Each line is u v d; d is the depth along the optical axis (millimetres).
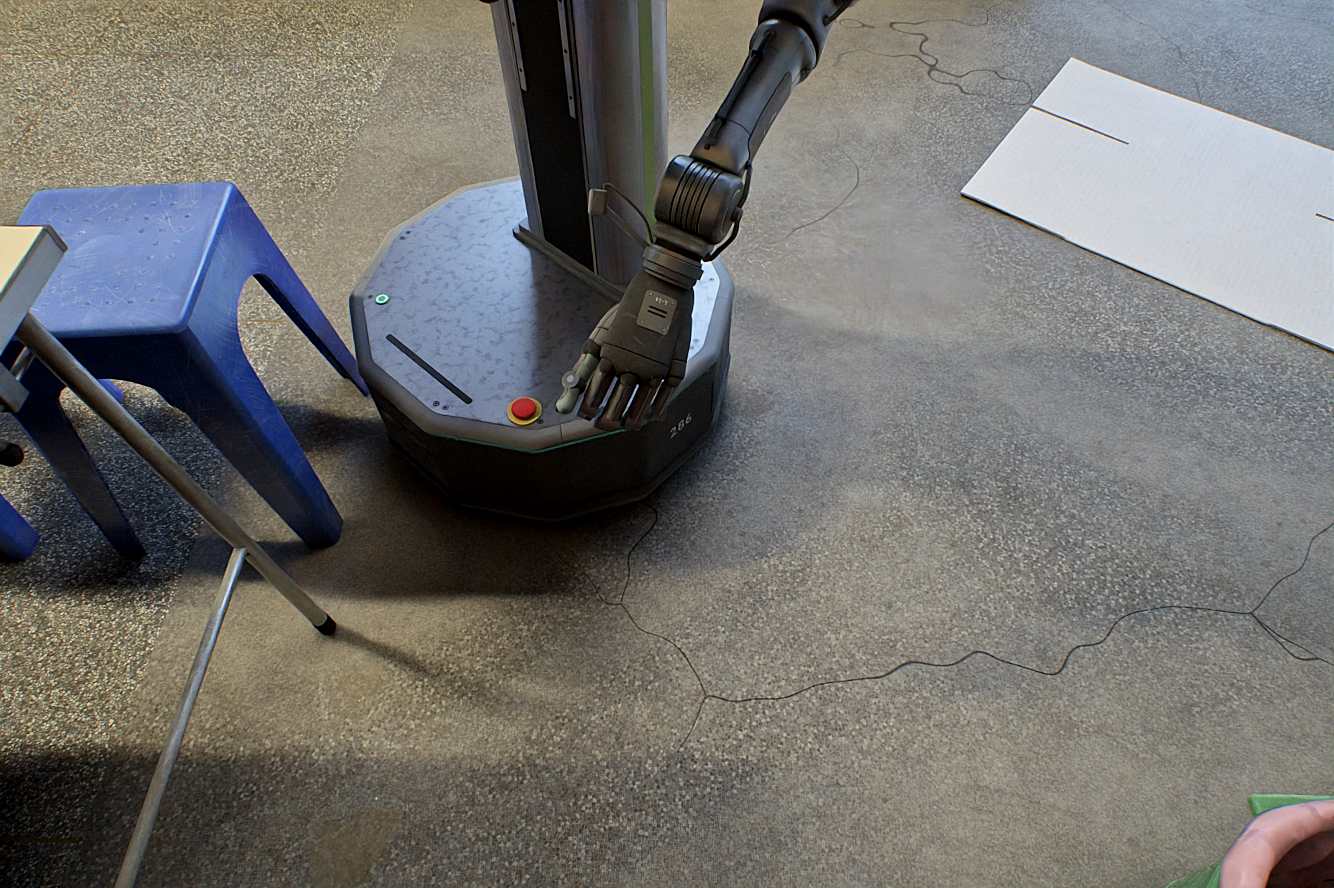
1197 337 1577
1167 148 1898
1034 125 1937
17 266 643
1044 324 1594
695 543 1325
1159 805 1104
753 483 1389
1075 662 1216
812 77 2063
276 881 1051
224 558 1308
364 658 1217
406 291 1276
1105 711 1175
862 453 1424
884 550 1319
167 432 1445
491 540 1327
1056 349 1558
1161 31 2196
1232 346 1565
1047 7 2262
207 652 937
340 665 1210
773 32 879
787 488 1383
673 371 876
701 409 1279
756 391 1499
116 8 2252
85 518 1348
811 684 1197
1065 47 2148
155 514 1352
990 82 2055
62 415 1062
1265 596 1275
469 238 1344
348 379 1513
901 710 1176
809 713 1173
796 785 1119
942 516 1354
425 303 1261
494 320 1242
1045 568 1302
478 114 1972
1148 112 1977
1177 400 1491
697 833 1085
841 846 1076
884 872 1059
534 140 1156
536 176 1212
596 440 1153
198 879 1051
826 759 1138
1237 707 1178
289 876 1054
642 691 1190
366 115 1969
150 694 1185
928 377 1519
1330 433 1451
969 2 2273
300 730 1158
